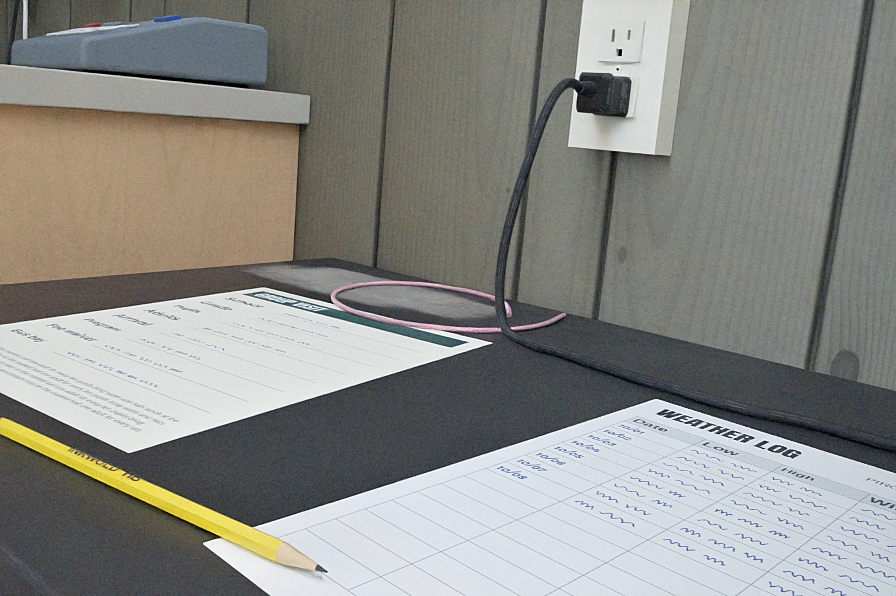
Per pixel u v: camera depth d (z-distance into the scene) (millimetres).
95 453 331
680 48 595
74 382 411
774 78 561
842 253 544
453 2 732
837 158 541
